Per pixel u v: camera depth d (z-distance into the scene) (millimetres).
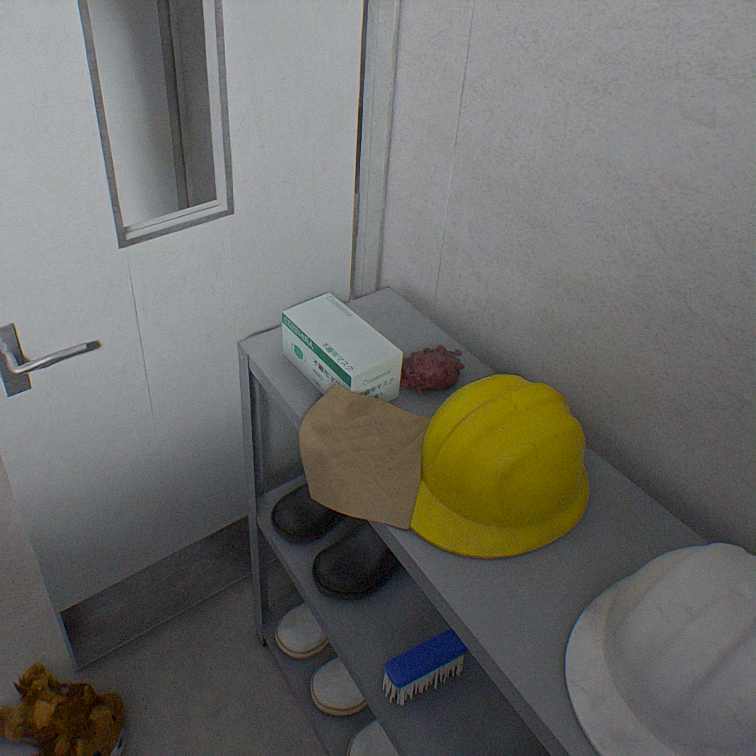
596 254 940
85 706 1491
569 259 985
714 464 866
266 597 1702
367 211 1410
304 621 1641
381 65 1234
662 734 661
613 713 689
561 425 871
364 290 1511
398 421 1060
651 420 934
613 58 837
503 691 754
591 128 892
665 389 900
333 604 1274
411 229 1311
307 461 1045
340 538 1392
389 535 904
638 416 952
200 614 1808
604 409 1003
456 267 1220
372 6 1210
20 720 1549
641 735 670
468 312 1225
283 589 1858
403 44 1182
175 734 1569
